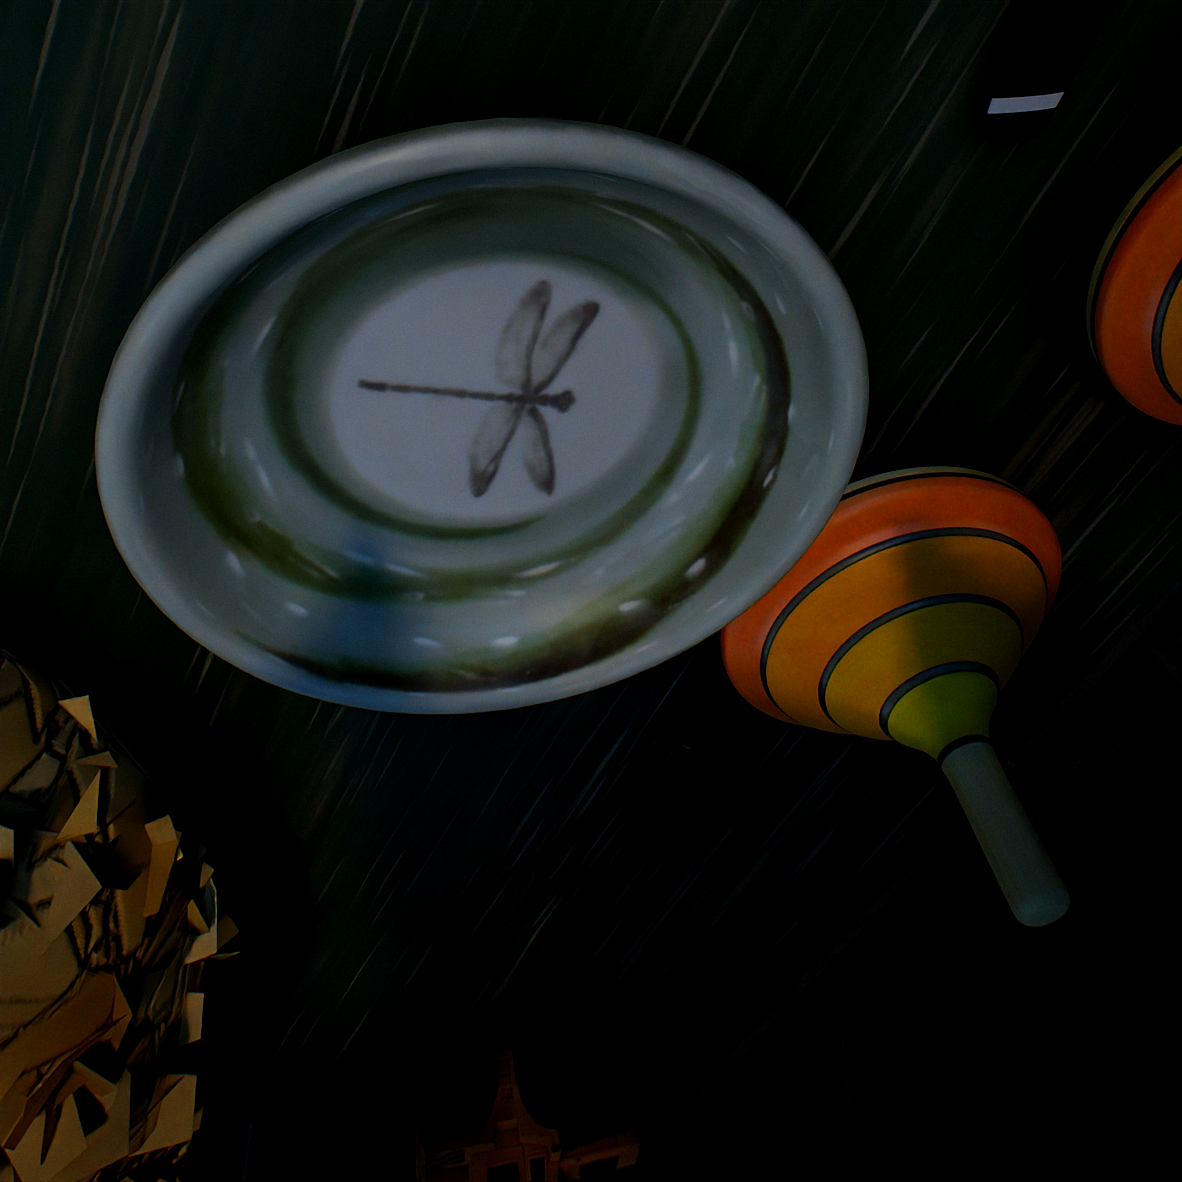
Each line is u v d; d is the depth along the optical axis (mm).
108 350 130
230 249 99
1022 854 126
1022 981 477
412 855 197
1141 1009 53
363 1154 258
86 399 133
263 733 171
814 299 116
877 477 150
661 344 134
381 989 220
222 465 126
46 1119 126
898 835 227
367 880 198
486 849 200
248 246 100
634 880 216
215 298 106
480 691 141
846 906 239
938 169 139
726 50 124
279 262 112
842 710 151
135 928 138
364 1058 233
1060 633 199
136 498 113
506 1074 229
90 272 124
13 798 131
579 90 124
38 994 127
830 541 147
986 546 148
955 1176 477
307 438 131
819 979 599
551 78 122
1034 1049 462
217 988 162
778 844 219
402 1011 226
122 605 152
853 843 225
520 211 119
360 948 210
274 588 133
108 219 121
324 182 98
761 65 126
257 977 209
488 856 202
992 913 502
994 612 147
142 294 127
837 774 210
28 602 148
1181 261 129
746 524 141
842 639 147
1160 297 132
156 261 125
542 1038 233
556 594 148
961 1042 496
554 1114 231
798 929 240
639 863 213
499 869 205
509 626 146
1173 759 445
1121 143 142
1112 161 144
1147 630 478
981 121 136
